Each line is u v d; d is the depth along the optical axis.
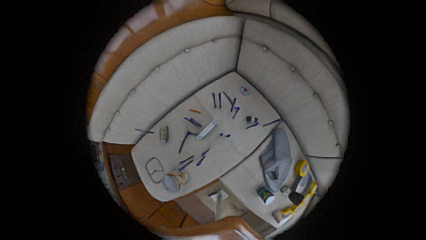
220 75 0.563
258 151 0.380
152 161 0.386
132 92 0.222
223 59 0.422
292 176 0.293
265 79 0.390
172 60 0.258
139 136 0.430
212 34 0.237
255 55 0.333
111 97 0.131
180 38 0.187
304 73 0.171
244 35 0.274
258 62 0.350
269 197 0.196
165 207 0.510
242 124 0.426
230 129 0.421
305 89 0.209
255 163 0.359
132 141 0.391
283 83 0.300
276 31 0.147
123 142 0.312
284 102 0.363
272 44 0.206
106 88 0.099
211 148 0.394
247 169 0.358
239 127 0.422
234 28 0.242
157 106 0.383
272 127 0.414
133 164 0.607
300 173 0.249
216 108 0.462
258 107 0.451
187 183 0.336
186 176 0.335
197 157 0.381
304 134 0.305
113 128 0.206
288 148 0.333
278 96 0.381
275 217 0.160
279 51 0.205
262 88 0.465
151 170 0.365
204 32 0.211
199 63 0.353
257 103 0.459
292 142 0.370
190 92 0.505
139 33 0.104
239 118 0.436
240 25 0.233
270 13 0.094
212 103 0.472
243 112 0.445
